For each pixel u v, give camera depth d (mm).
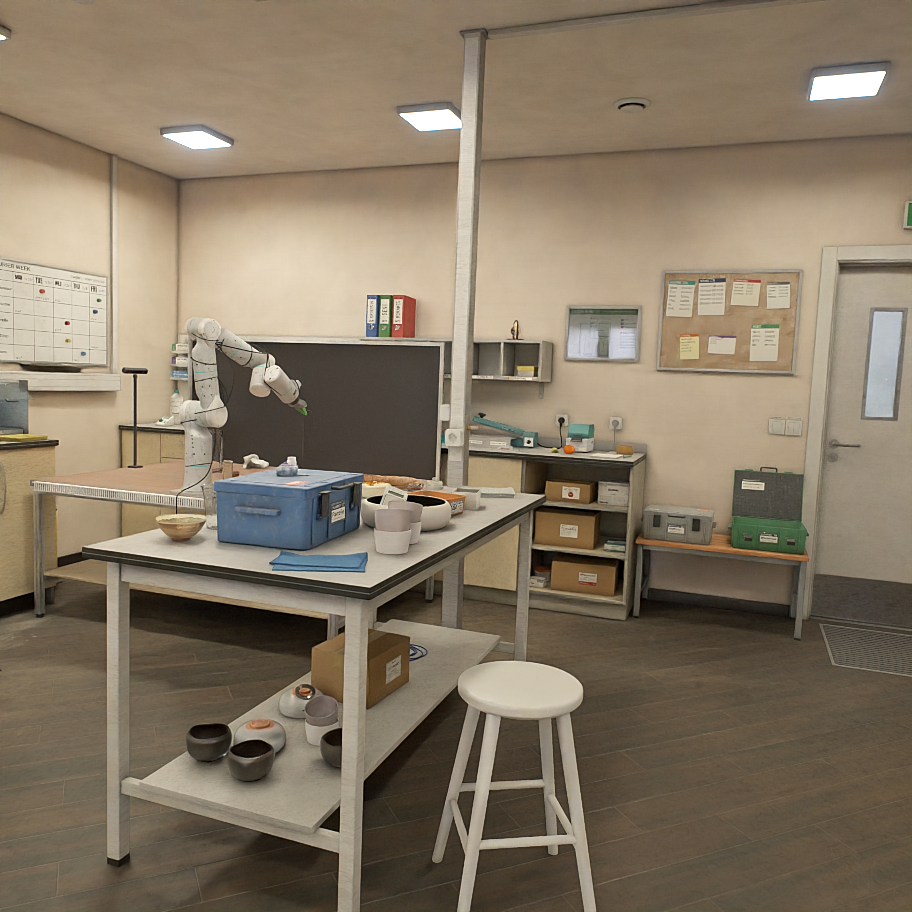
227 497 2042
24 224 4624
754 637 4169
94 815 2279
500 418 5092
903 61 3285
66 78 3854
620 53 3315
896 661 3864
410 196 5195
